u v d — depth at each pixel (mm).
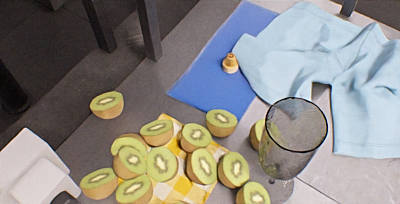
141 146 602
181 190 601
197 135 614
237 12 805
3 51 1946
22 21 2057
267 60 680
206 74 720
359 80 654
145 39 695
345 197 587
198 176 571
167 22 892
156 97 698
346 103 663
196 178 573
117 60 835
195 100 689
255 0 828
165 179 577
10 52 1941
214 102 685
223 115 638
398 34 766
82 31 2007
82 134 661
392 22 1986
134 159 577
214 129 615
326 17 790
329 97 685
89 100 780
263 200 565
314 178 604
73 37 1985
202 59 739
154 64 740
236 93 695
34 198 501
